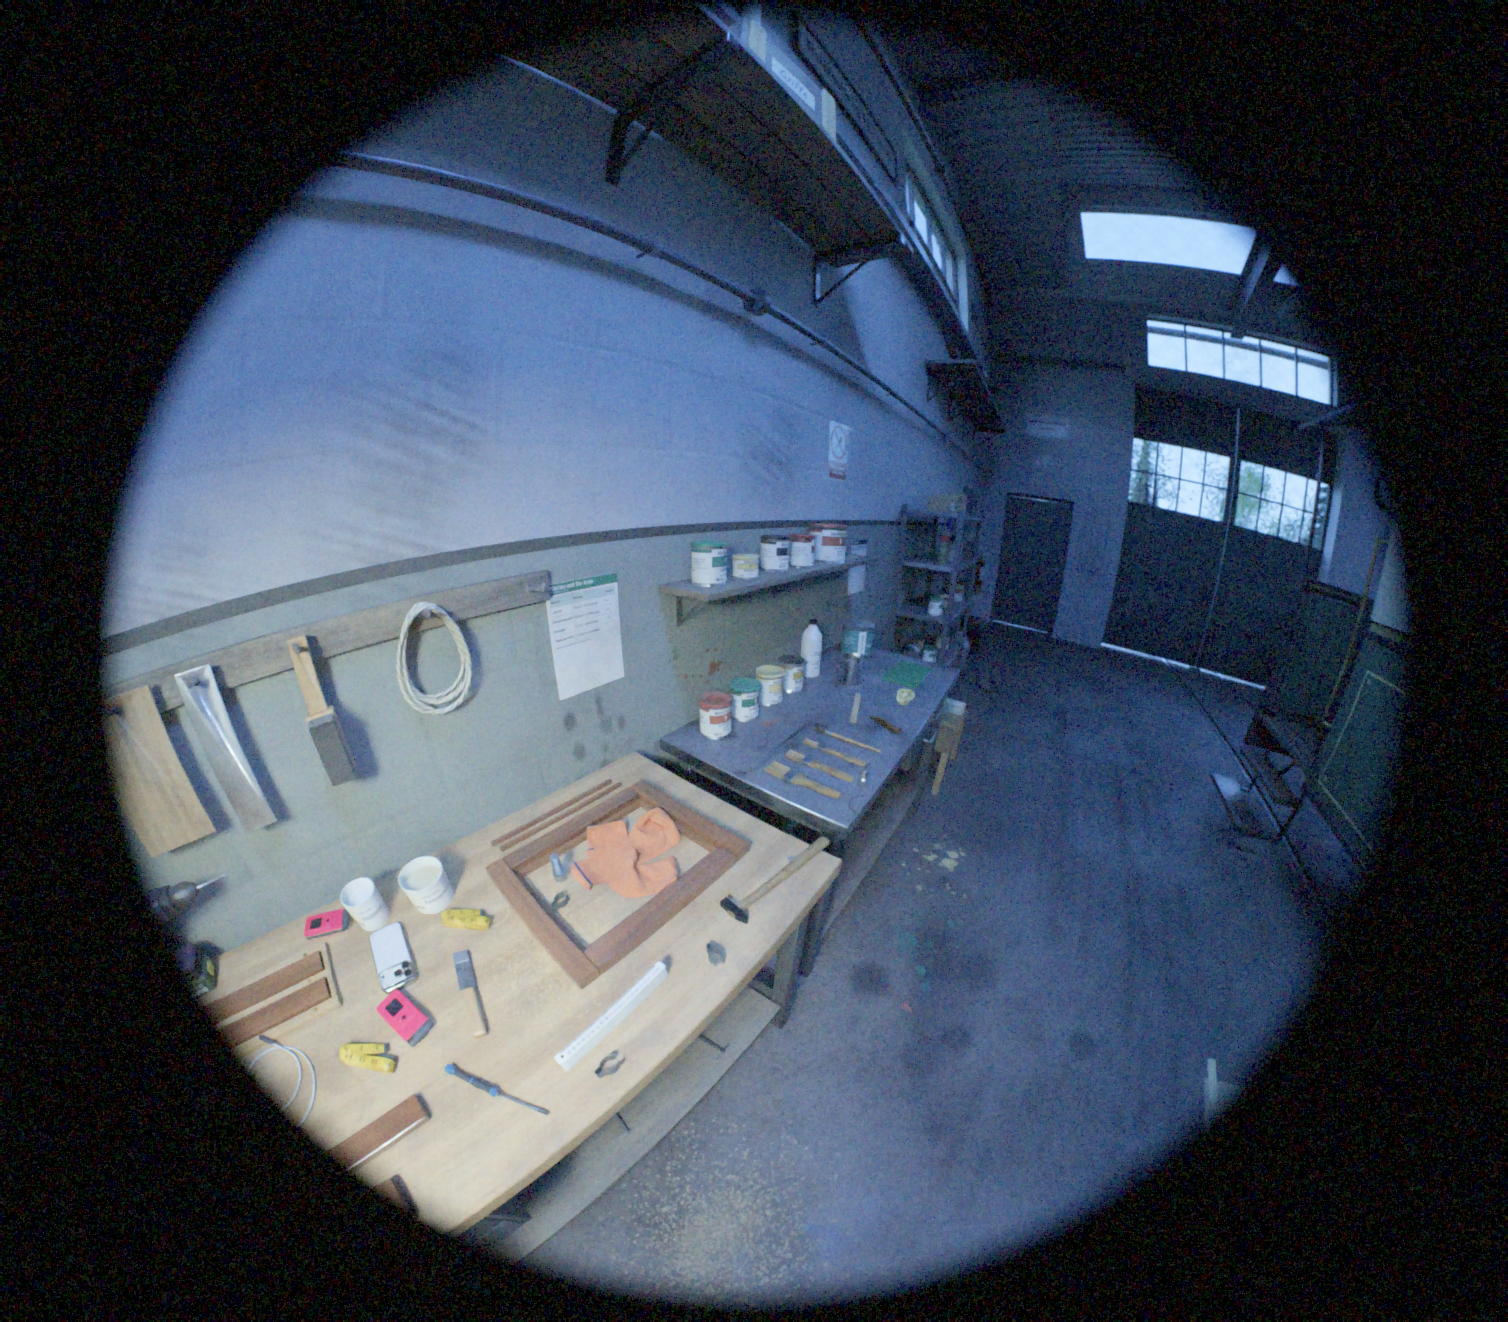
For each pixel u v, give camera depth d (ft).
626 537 3.525
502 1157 0.869
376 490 1.849
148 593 0.847
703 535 4.280
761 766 3.935
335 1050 1.003
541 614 3.047
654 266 2.805
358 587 1.903
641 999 1.763
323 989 1.237
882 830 6.053
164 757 0.918
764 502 4.957
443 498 2.216
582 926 2.181
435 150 1.129
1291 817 3.951
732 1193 1.988
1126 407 13.190
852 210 3.326
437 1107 0.978
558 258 2.170
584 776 3.722
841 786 3.654
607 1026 1.551
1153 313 10.655
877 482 7.549
